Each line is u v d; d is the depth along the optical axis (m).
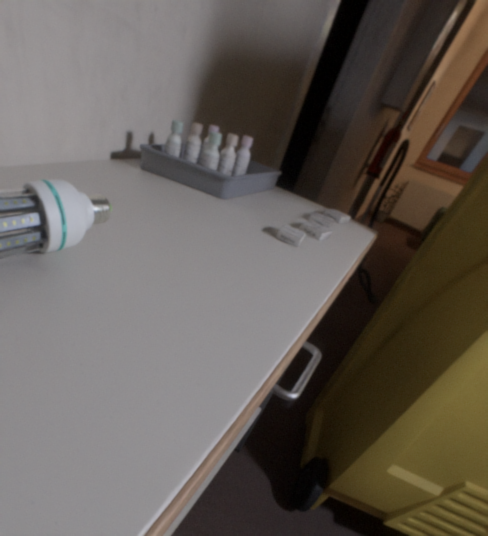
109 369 0.208
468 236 0.719
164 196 0.485
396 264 3.828
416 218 5.369
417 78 1.996
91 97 0.499
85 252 0.305
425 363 0.738
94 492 0.154
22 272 0.261
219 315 0.279
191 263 0.336
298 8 0.820
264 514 1.158
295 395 0.357
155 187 0.511
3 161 0.447
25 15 0.381
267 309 0.306
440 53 3.330
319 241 0.513
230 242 0.405
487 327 0.568
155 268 0.311
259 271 0.363
